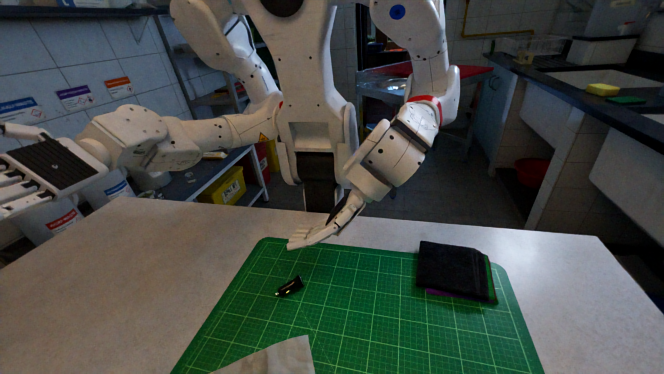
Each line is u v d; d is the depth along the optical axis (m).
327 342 0.465
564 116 1.373
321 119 0.655
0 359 0.493
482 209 1.940
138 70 1.591
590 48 1.656
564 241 0.619
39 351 0.499
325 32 0.551
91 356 0.482
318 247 0.663
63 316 0.559
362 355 0.442
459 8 2.651
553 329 0.456
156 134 0.481
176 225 0.794
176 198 1.304
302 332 0.484
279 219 0.777
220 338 0.487
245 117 0.666
